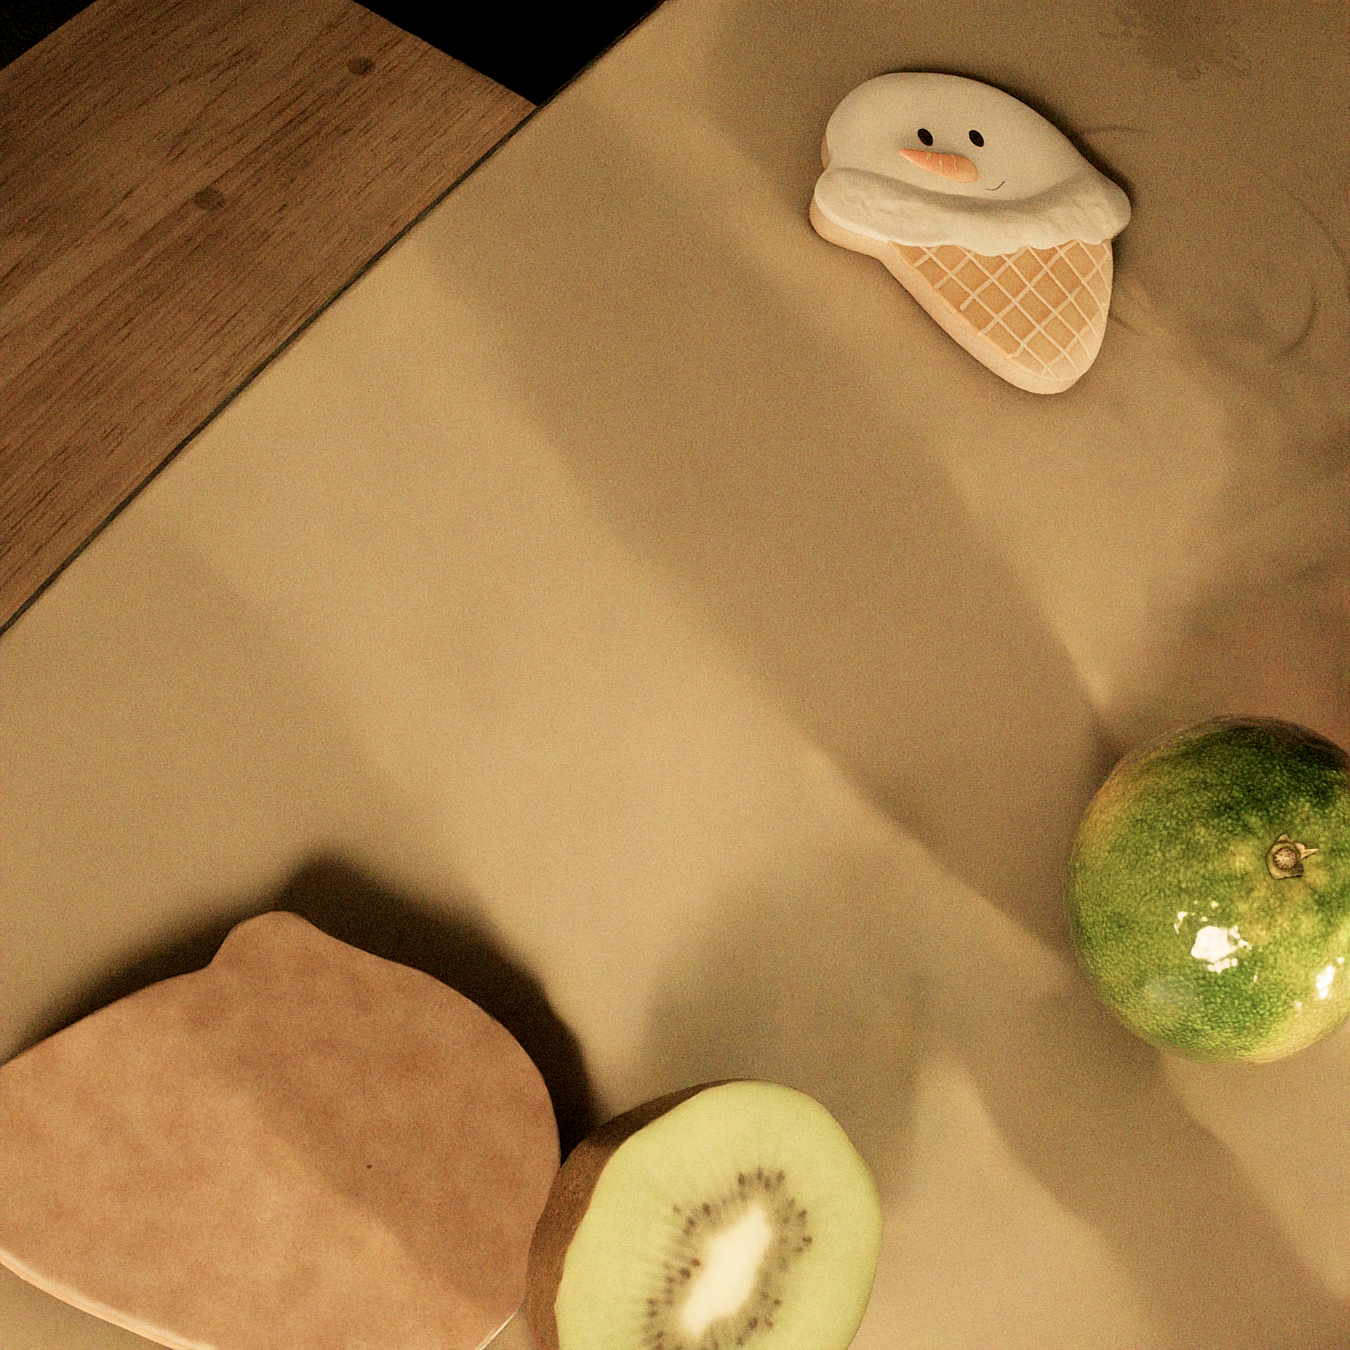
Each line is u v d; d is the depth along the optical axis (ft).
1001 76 1.533
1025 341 1.329
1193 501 1.347
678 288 1.295
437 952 1.002
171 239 2.379
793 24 1.484
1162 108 1.583
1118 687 1.238
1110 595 1.276
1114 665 1.246
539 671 1.109
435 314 1.218
